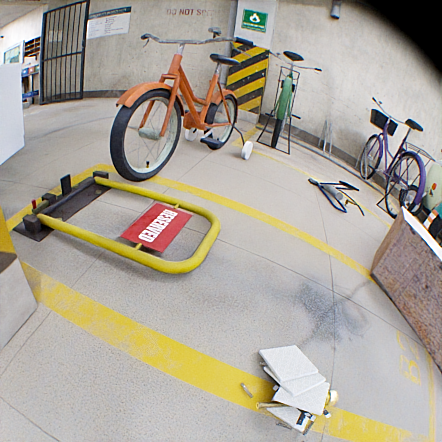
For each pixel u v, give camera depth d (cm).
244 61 176.8
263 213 84.5
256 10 104.7
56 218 70.3
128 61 248.7
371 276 69.9
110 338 48.5
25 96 317.8
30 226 64.9
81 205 76.6
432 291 43.5
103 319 51.1
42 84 271.7
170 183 91.3
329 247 77.2
